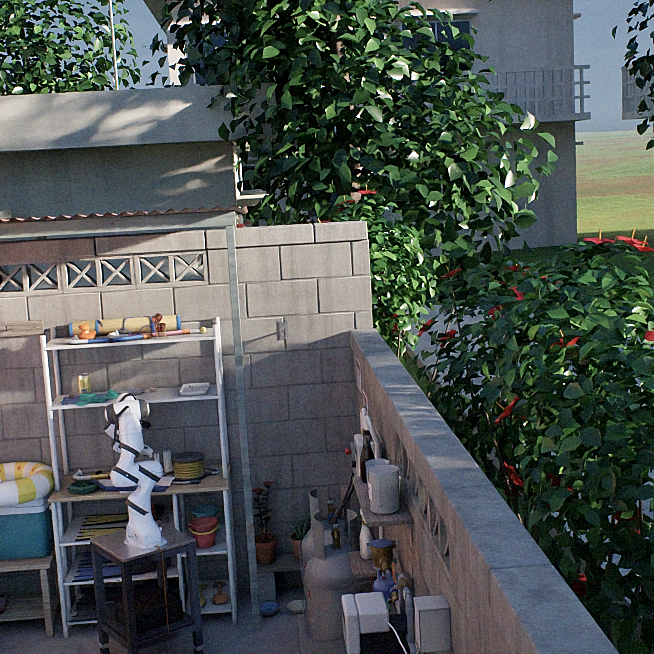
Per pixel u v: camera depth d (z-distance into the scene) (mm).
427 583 3500
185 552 5576
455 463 3210
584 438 3148
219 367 5548
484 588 2447
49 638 5589
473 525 2664
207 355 5852
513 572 2352
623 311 4093
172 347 5827
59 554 5507
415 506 3706
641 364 3111
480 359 5001
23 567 5517
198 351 5841
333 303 5853
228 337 5841
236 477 5962
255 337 5852
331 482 6006
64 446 5836
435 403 5445
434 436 3533
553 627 2070
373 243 6310
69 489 5543
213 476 5689
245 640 5440
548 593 2230
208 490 5499
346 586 4873
